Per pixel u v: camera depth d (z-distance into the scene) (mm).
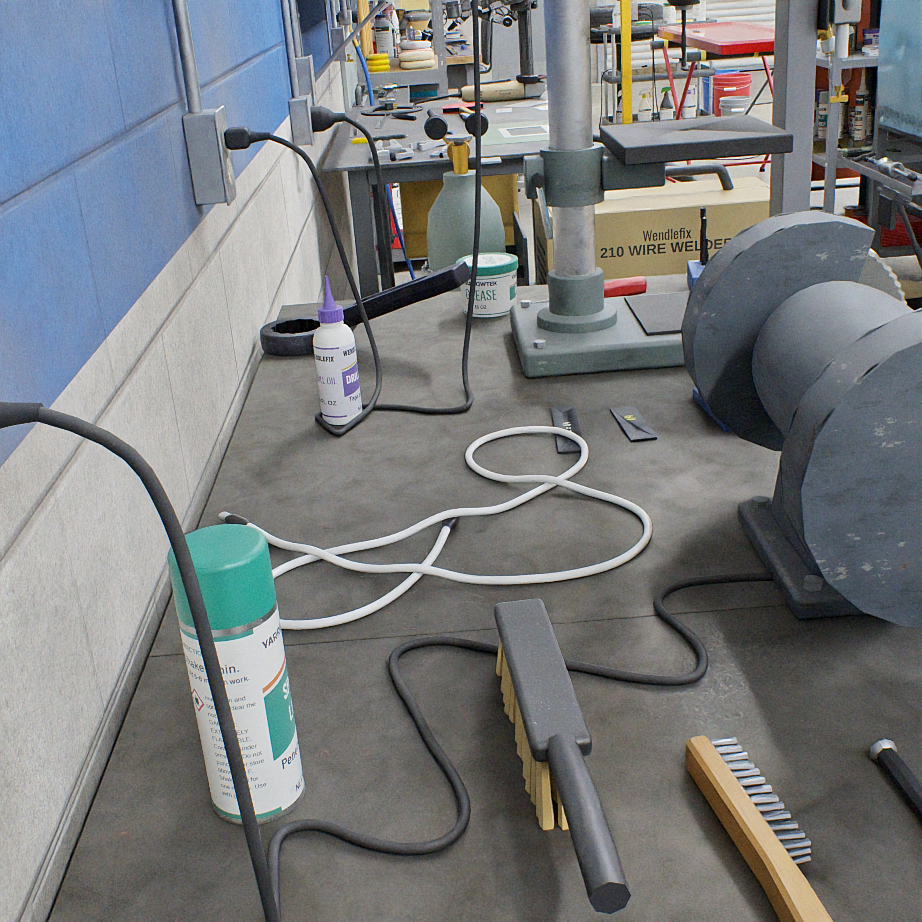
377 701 935
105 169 1086
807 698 898
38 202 892
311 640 1028
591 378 1608
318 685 962
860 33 5340
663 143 1525
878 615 881
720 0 12963
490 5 6636
